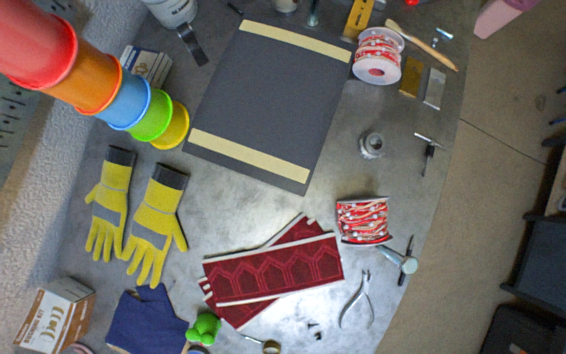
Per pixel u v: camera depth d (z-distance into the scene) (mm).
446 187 1355
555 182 1214
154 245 429
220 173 454
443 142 457
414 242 450
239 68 406
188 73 461
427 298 1329
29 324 381
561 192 1202
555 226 1120
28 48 154
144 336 410
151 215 414
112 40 422
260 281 431
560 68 1388
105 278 445
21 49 152
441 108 460
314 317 444
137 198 452
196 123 403
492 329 1274
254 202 452
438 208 1350
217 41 464
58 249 454
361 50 404
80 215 450
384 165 455
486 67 1386
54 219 426
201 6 467
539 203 1352
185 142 401
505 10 1165
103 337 439
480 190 1354
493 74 1385
